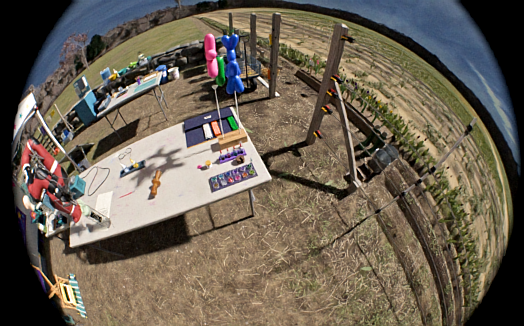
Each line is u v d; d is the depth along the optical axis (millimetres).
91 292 578
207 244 1293
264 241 1341
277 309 971
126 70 2267
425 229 1213
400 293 884
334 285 1080
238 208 1518
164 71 2997
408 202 1452
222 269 1170
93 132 2263
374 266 1138
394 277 1021
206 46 485
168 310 844
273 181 1705
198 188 820
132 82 3046
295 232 1394
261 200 1576
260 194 1614
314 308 962
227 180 842
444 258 942
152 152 959
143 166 871
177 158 933
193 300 961
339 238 1347
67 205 319
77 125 2452
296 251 1289
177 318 812
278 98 2660
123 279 903
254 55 2638
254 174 872
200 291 1025
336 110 2552
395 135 2153
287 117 2344
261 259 1244
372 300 921
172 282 1029
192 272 1121
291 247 1311
